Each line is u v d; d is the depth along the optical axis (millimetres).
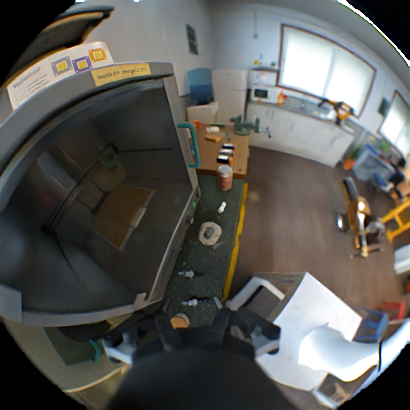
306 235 1066
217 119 1308
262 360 140
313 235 1050
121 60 257
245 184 1560
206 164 614
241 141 753
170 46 454
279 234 1121
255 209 1325
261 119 1617
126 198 325
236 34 707
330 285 691
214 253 371
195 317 252
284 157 1912
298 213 1236
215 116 1278
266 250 1043
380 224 449
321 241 990
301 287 266
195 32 531
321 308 201
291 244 1039
